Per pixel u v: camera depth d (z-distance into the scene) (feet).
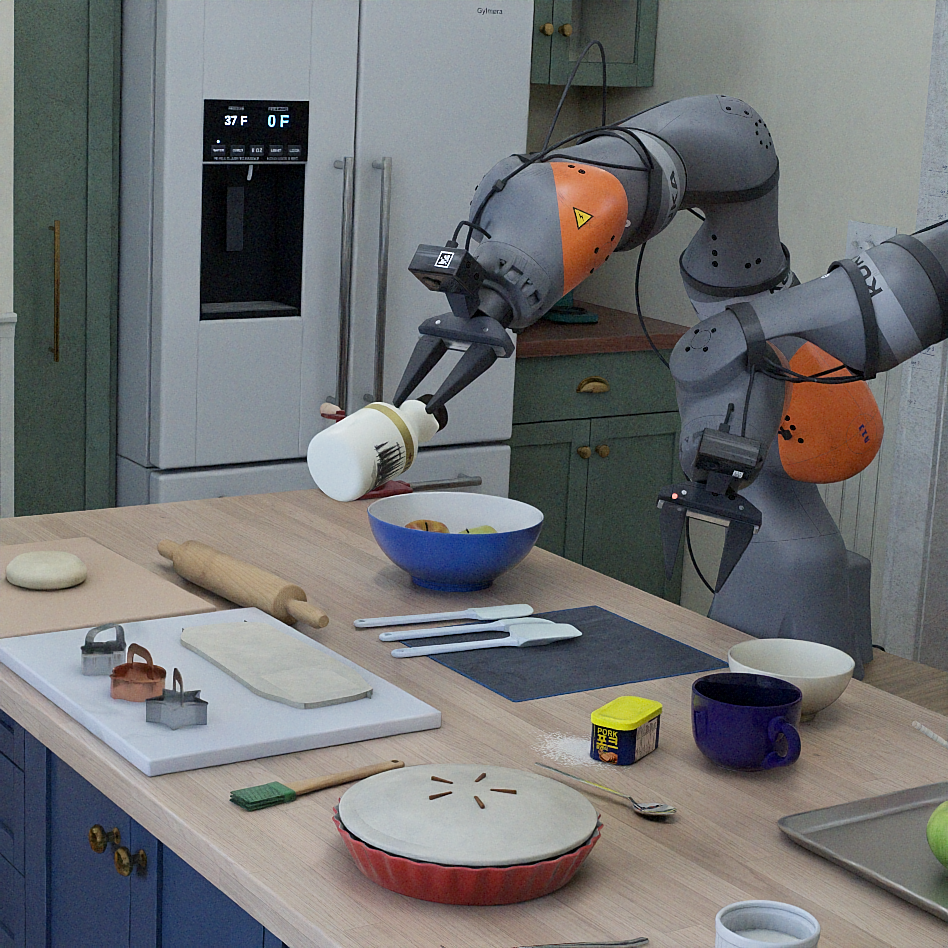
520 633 8.869
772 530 9.363
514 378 16.282
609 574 18.085
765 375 8.048
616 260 18.978
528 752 7.620
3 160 13.614
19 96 14.347
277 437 15.231
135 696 7.744
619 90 18.737
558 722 7.955
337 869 6.515
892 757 7.749
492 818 6.387
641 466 18.027
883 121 16.022
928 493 15.870
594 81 17.949
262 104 14.600
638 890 6.468
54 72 14.447
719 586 7.666
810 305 7.988
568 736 7.808
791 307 7.994
